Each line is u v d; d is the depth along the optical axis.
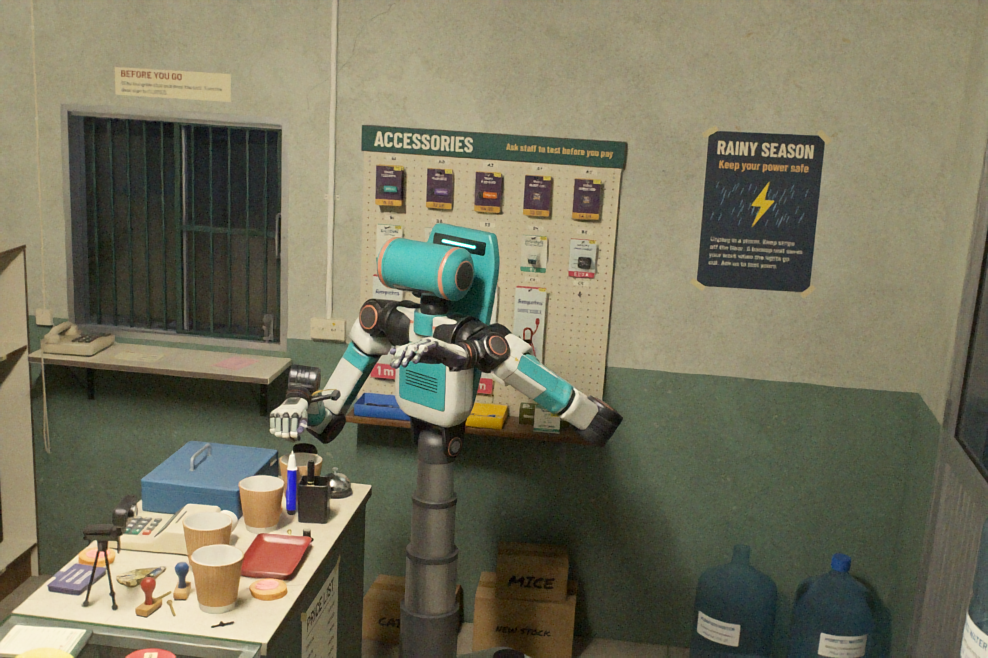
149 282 4.344
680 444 4.145
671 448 4.153
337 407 3.330
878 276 3.914
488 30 3.890
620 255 4.012
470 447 4.253
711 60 3.818
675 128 3.885
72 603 2.440
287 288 4.200
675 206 3.947
